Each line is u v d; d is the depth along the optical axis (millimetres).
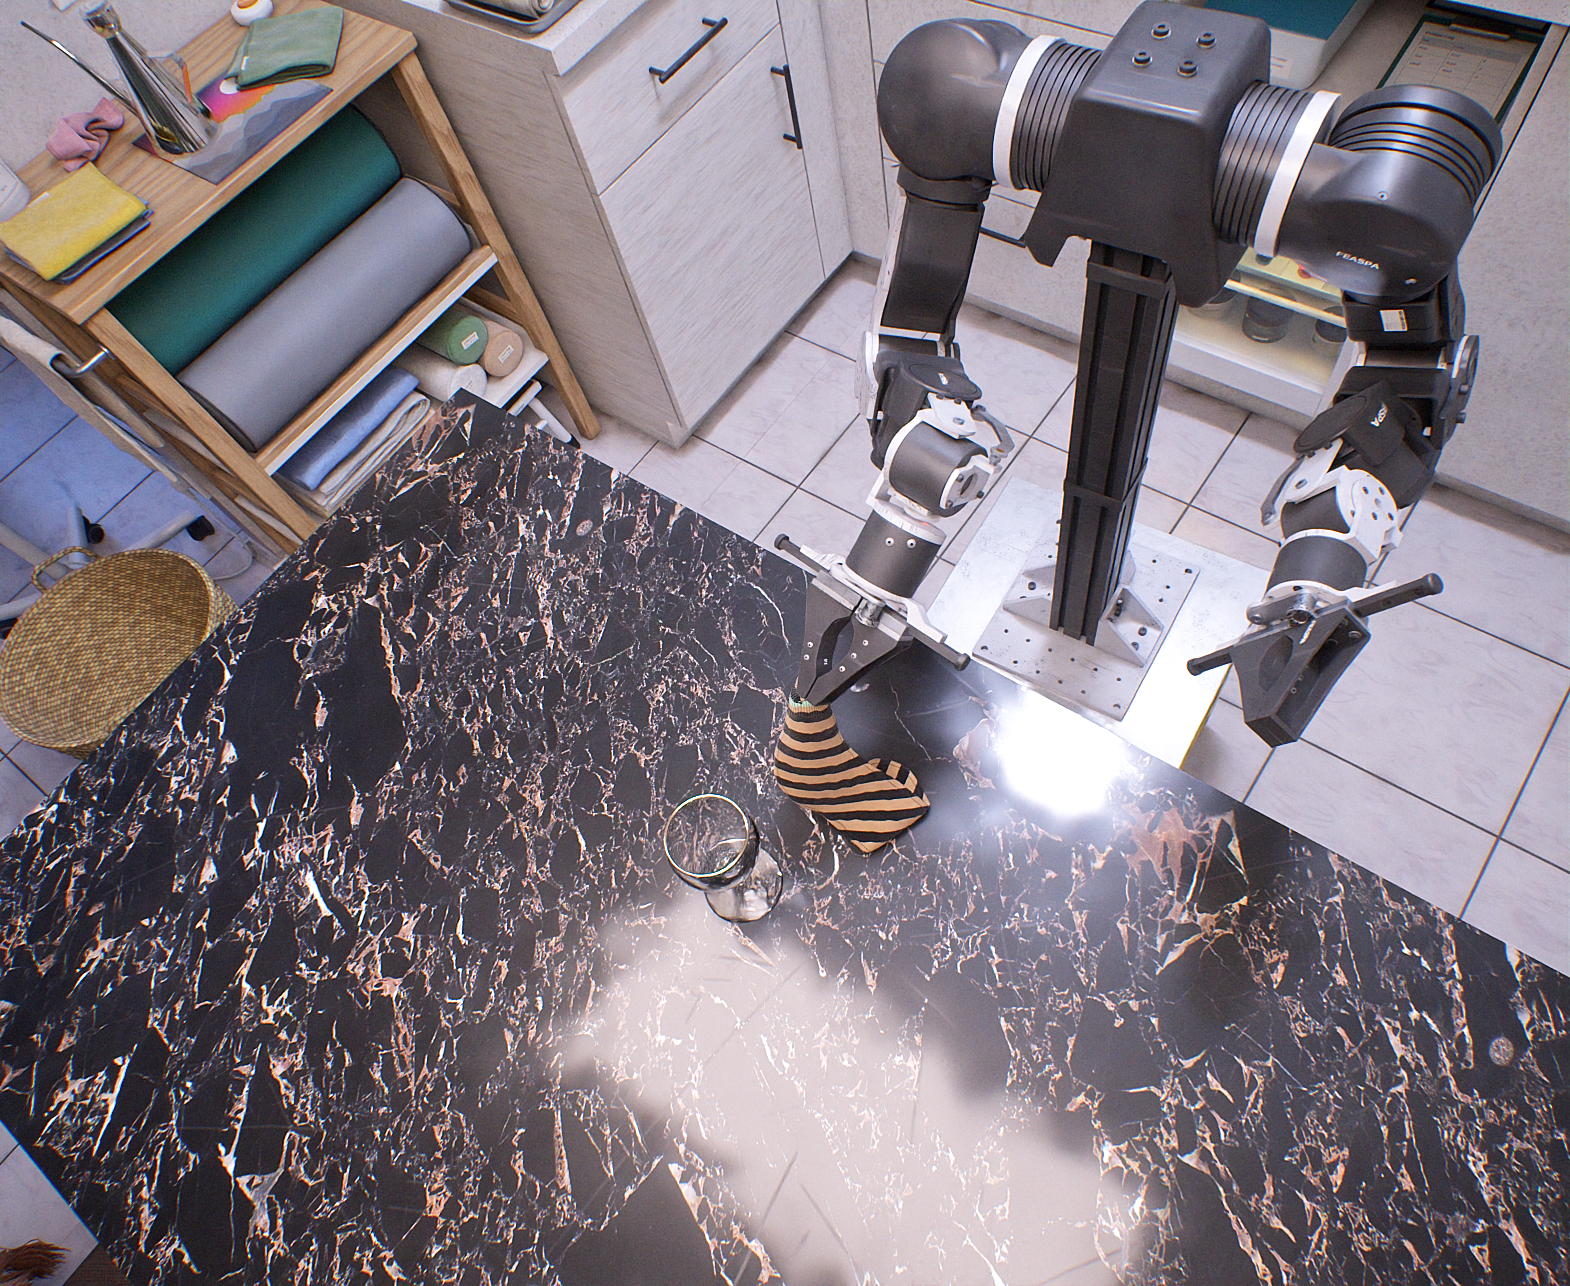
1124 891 864
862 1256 770
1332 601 676
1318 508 725
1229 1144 768
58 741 1757
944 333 918
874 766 947
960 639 1364
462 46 1506
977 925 869
